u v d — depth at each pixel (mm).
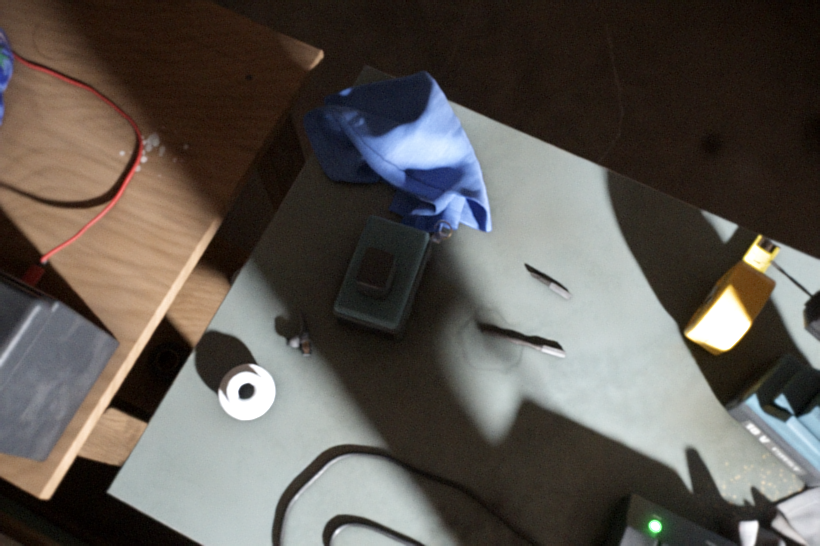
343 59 1933
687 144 1854
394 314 771
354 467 782
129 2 958
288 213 869
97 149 895
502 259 850
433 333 825
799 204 1804
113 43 940
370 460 784
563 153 890
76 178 884
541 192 875
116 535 1511
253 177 1833
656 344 819
